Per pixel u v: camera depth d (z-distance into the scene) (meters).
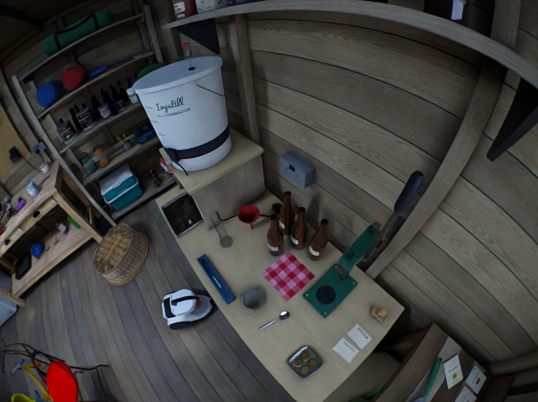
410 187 0.335
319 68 0.537
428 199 0.426
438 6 0.126
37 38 0.763
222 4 0.455
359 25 0.362
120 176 1.901
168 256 1.757
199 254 0.944
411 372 0.446
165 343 1.258
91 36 0.950
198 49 1.009
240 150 0.935
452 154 0.324
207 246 0.970
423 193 0.476
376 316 0.674
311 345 0.654
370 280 0.789
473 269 0.402
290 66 0.617
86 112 1.298
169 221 1.063
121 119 1.870
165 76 0.622
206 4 0.462
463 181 0.358
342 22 0.388
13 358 0.772
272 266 0.881
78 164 1.689
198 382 1.073
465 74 0.242
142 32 1.402
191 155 0.796
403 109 0.410
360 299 0.744
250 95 0.854
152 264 1.708
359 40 0.390
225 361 1.180
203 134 0.750
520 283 0.254
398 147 0.479
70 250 1.605
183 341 1.275
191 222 1.063
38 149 1.294
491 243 0.331
